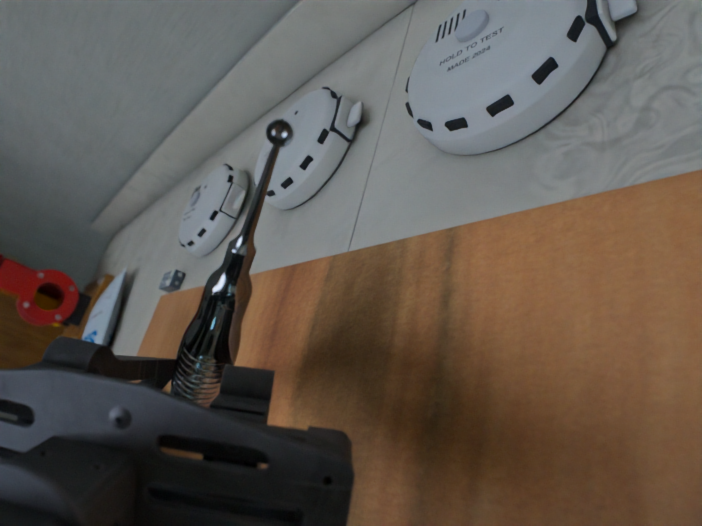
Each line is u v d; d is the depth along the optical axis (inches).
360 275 11.21
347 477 4.48
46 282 37.40
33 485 3.08
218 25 20.78
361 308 10.58
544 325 6.90
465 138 9.41
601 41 8.06
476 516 6.27
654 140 6.82
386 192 12.16
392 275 10.26
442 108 9.48
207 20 20.61
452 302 8.54
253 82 23.18
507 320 7.45
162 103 27.80
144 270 31.36
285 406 11.10
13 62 26.80
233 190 20.27
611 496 5.08
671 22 7.42
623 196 6.79
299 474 4.47
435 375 8.06
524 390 6.66
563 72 7.96
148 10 20.70
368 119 15.05
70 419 4.42
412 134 12.51
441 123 9.66
